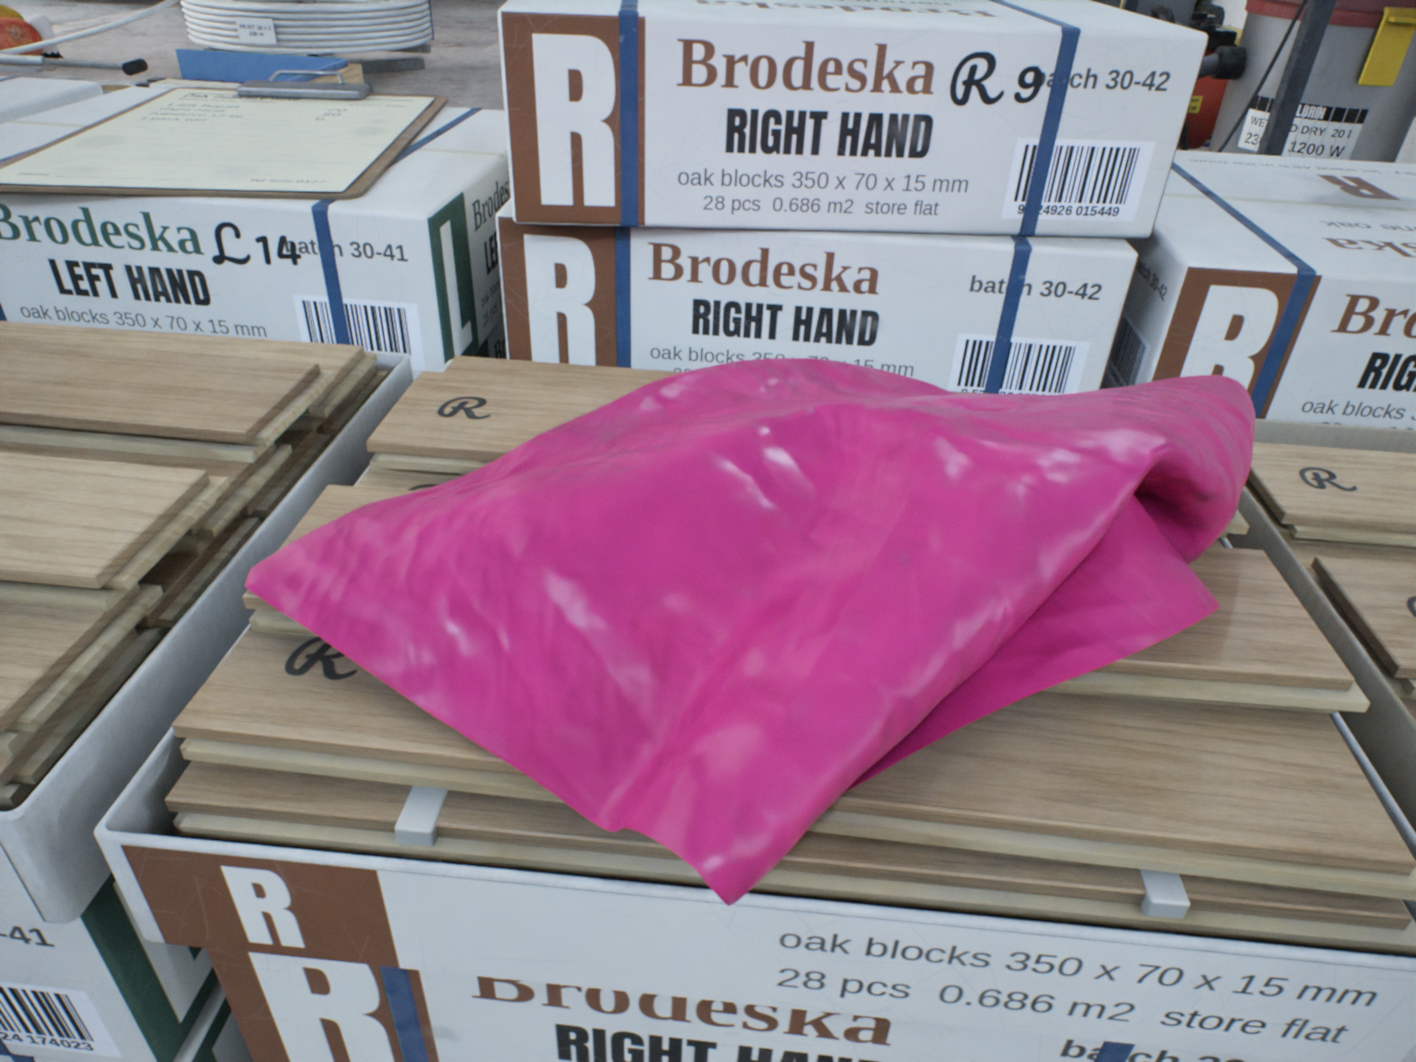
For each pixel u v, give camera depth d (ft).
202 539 1.243
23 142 2.161
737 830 0.725
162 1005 1.179
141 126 2.277
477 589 0.985
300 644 1.034
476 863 0.934
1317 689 0.992
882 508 0.963
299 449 1.483
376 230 1.857
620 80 1.664
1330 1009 0.861
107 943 1.066
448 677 0.943
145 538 1.119
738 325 1.943
